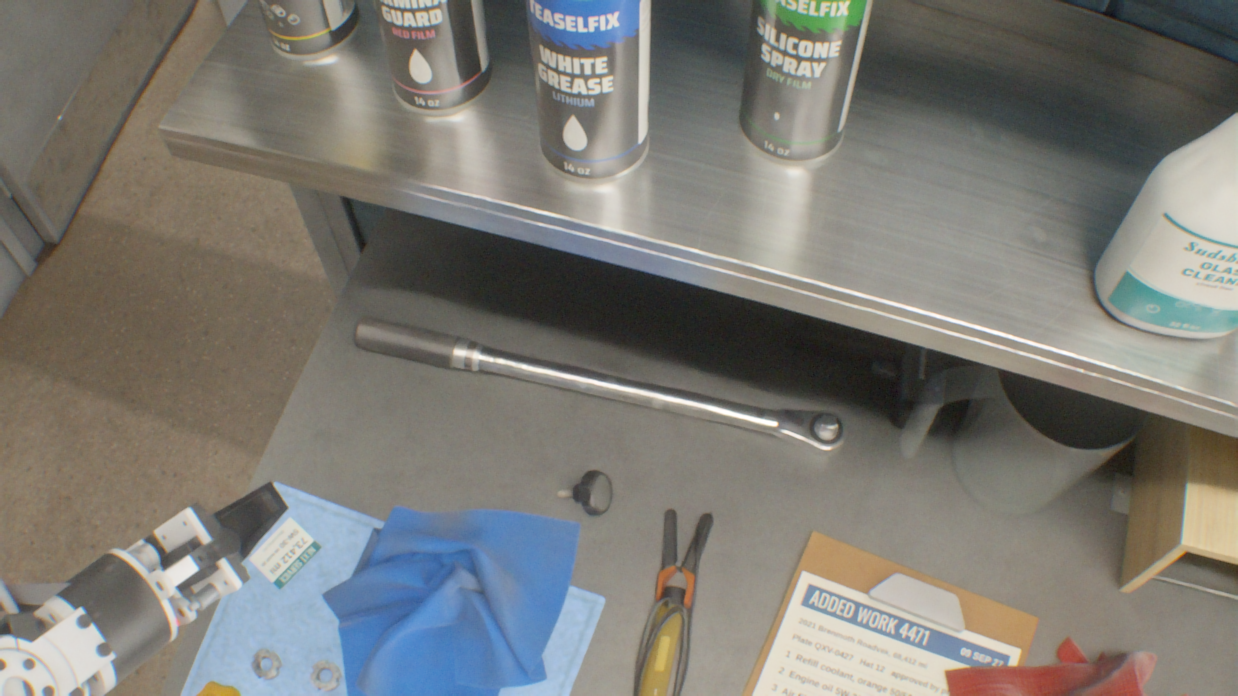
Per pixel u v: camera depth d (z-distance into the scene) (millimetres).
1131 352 564
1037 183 622
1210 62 636
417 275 1067
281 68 673
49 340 2052
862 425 983
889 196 616
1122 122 649
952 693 852
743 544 929
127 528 1851
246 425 1956
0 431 1947
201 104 660
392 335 997
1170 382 554
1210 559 904
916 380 958
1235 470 808
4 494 1879
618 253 622
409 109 651
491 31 684
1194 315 541
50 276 2132
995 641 875
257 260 2139
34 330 2065
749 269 595
